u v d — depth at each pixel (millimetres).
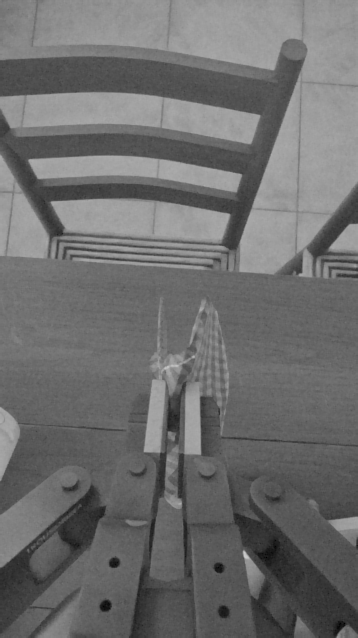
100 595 89
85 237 868
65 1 1432
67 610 92
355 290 554
